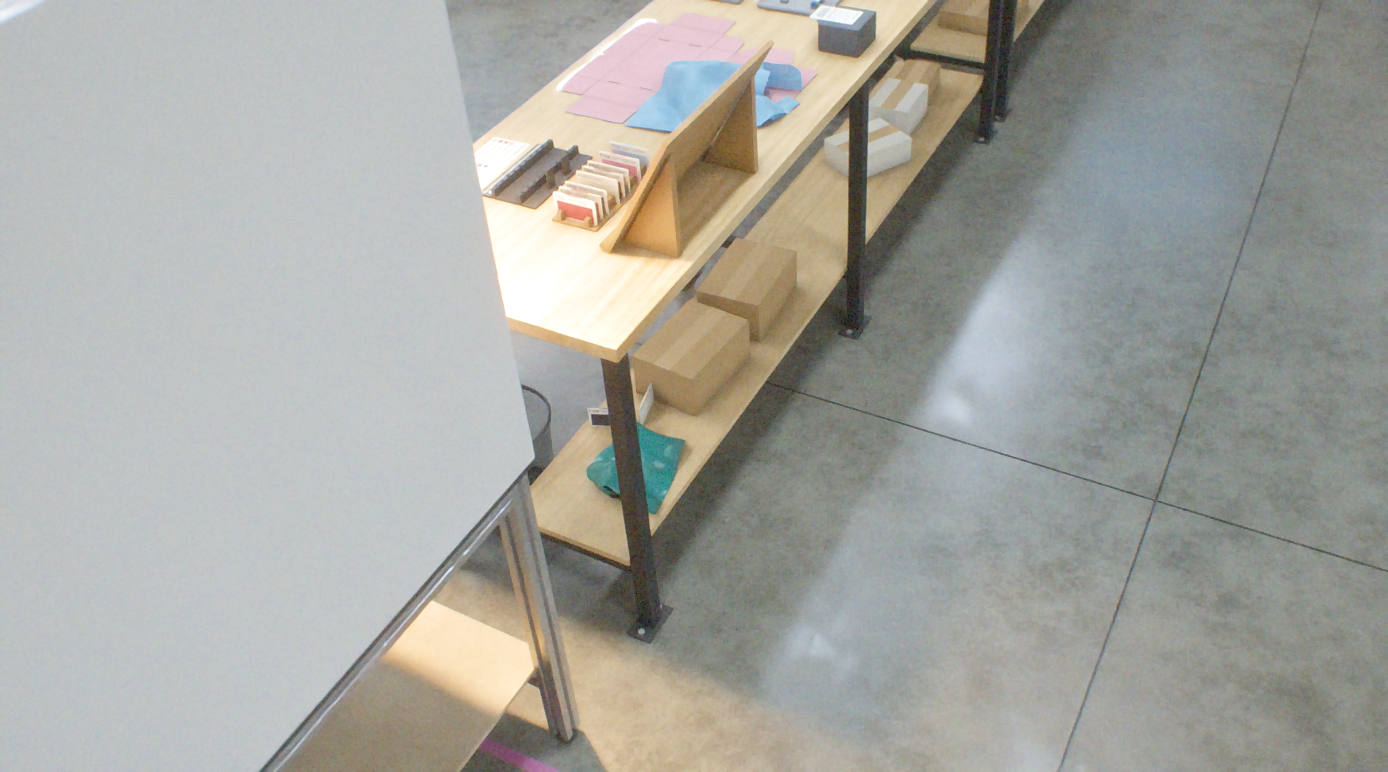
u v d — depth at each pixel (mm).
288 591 1653
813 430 3313
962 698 2647
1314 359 3398
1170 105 4510
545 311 2351
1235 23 4994
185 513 1448
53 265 1201
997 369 3453
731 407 3076
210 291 1394
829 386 3444
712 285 3263
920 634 2784
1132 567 2897
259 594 1602
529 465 2142
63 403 1255
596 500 2863
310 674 1741
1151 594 2823
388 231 1641
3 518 1224
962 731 2585
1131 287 3697
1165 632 2739
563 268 2454
